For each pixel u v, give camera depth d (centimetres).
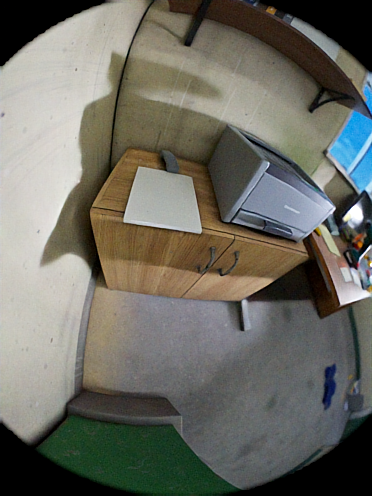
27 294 23.7
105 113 42.9
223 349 89.1
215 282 75.3
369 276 67.9
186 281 73.5
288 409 63.5
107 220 41.0
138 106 49.9
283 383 79.0
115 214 40.2
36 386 17.8
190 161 71.9
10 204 16.4
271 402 68.2
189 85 43.4
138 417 35.8
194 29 19.4
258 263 61.3
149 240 48.5
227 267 63.1
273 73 33.3
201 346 87.3
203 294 89.3
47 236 31.7
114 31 12.7
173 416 39.3
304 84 32.6
